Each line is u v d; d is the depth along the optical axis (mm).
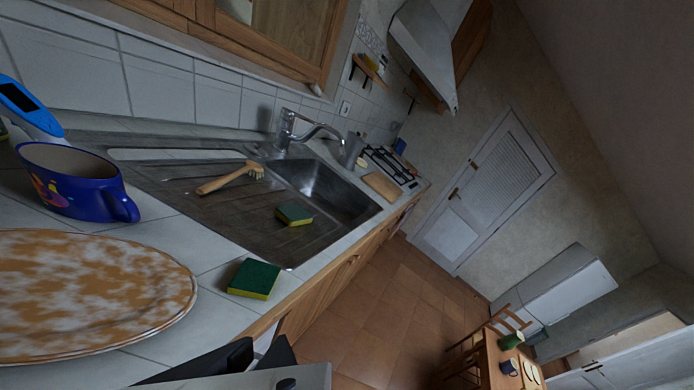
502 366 1258
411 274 2540
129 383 291
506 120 2066
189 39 538
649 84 1196
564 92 1905
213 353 112
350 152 1106
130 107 500
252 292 444
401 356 1690
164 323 326
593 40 1291
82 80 423
